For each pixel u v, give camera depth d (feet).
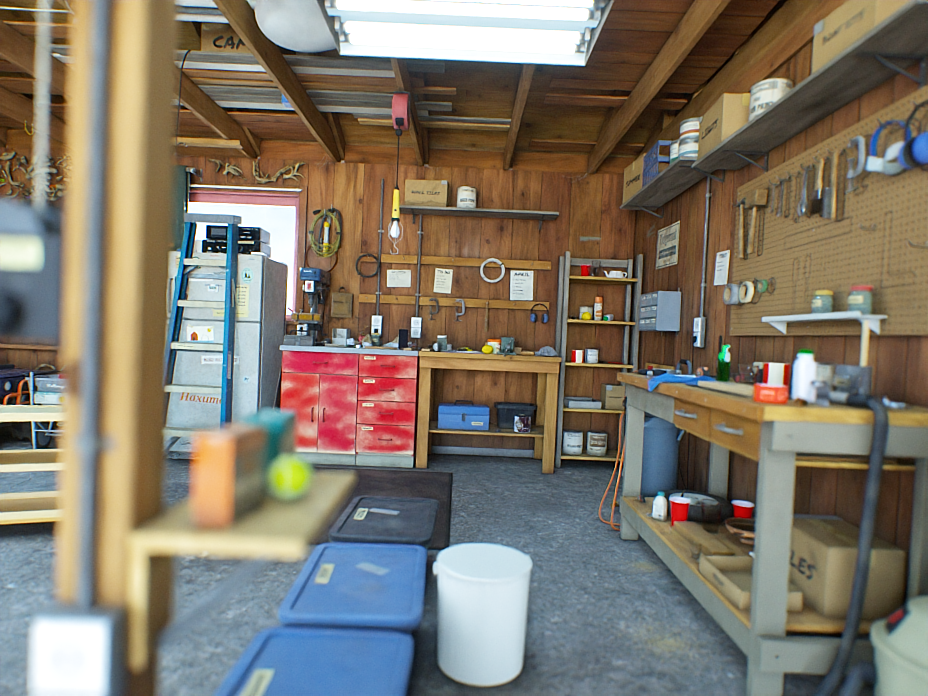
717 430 6.689
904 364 6.396
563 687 5.882
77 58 2.324
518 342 17.106
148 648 2.455
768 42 9.709
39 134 2.463
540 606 7.643
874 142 6.715
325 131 15.403
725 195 11.068
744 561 7.052
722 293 11.014
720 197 11.286
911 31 5.791
